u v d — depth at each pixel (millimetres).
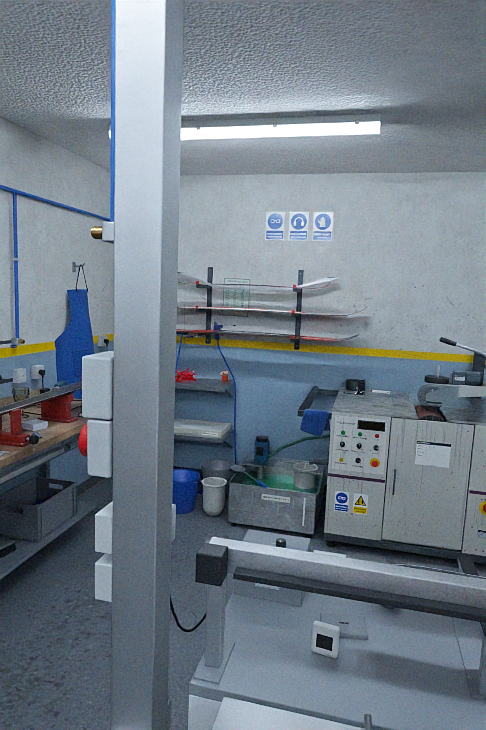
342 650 1265
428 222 3813
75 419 2872
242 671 1180
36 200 3280
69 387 2928
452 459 3112
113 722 1127
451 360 3894
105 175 4079
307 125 2713
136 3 920
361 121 2647
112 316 4356
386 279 3933
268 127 2763
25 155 3148
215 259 4233
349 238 3961
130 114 948
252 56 2056
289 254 4084
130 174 963
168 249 1000
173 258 1028
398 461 3191
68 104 2684
